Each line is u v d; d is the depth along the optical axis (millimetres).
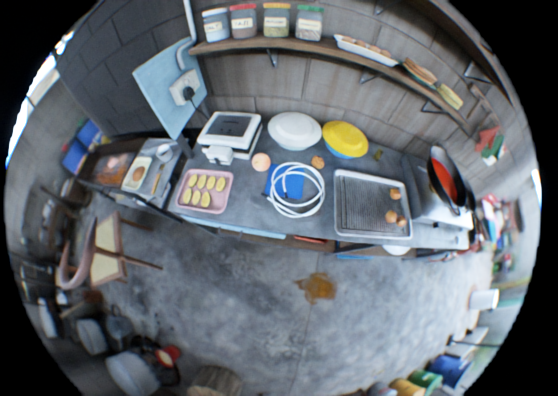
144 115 789
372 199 629
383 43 284
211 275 1243
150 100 334
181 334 1015
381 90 485
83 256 433
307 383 843
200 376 727
